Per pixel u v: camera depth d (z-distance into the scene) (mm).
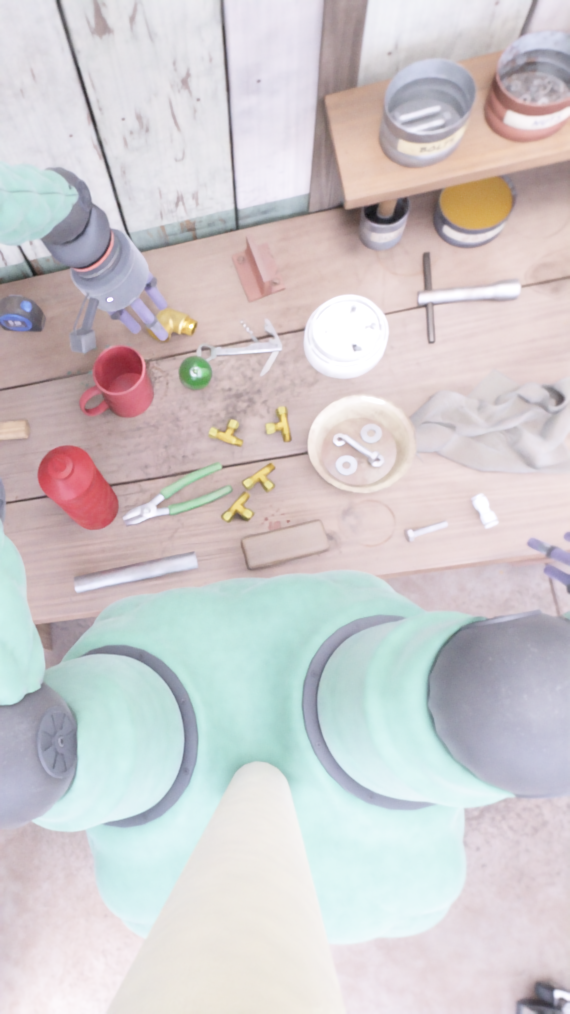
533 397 1058
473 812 1747
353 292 1179
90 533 1195
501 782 463
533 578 1821
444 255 1159
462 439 1081
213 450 1178
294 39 918
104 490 1090
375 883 631
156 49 912
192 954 143
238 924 163
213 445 1179
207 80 964
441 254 1160
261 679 679
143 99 983
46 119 1000
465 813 1750
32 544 1214
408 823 628
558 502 1049
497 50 963
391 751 541
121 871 685
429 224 1174
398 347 1145
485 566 1851
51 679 643
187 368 1152
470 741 463
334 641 655
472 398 1103
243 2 863
